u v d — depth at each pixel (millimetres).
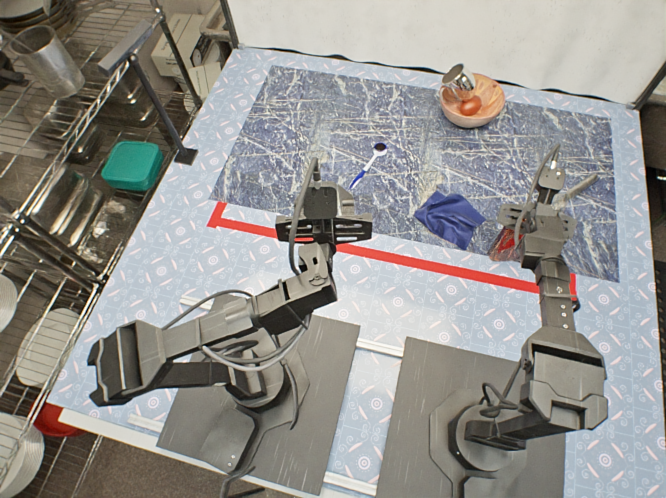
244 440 866
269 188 1247
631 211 1173
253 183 1258
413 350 992
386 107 1379
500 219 870
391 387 981
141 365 567
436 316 1055
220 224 1198
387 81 1435
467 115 1317
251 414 931
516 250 745
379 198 1218
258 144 1326
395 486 865
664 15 1099
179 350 574
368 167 1260
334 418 930
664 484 868
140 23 971
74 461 1753
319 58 1499
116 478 1719
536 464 874
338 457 918
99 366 592
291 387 955
